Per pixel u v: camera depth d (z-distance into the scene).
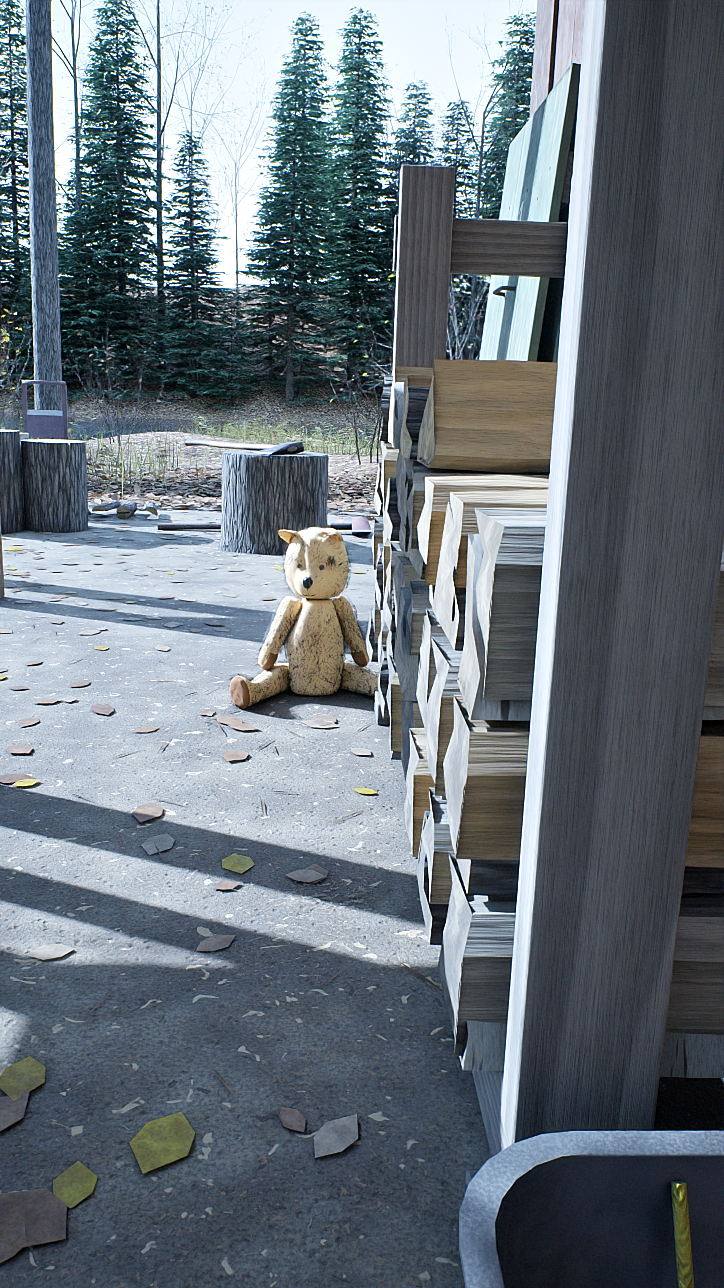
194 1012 0.954
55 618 2.553
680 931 0.650
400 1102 0.841
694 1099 0.857
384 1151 0.786
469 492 0.811
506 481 0.949
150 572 3.232
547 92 2.368
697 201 0.483
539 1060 0.595
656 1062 0.598
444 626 0.803
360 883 1.217
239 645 2.342
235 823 1.375
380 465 1.687
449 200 1.646
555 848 0.562
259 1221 0.715
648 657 0.537
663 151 0.477
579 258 0.493
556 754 0.549
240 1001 0.973
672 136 0.476
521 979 0.590
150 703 1.888
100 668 2.112
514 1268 0.494
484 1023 0.669
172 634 2.426
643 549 0.523
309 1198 0.737
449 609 0.786
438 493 0.878
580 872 0.566
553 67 2.354
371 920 1.132
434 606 0.849
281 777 1.545
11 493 3.963
